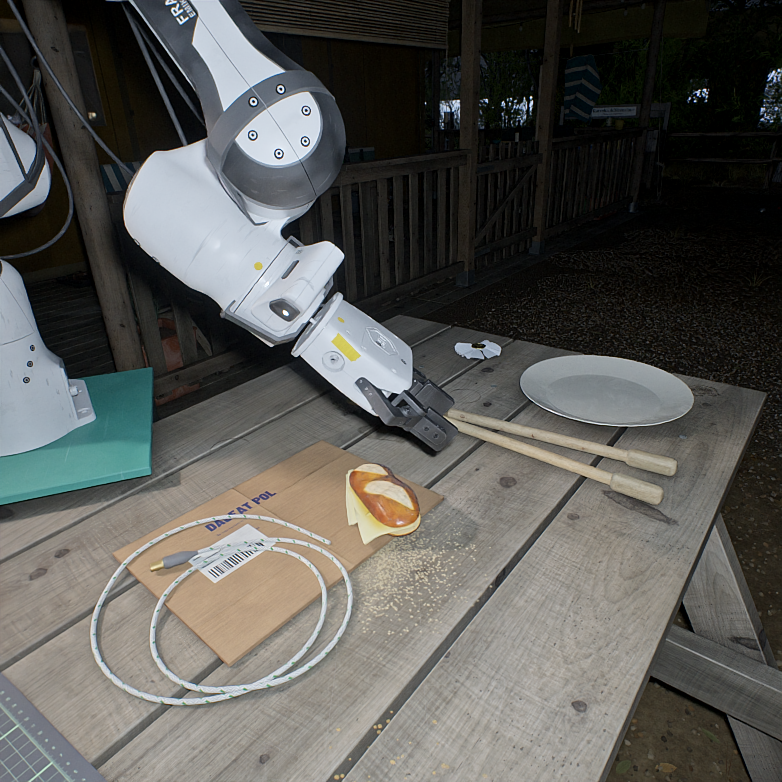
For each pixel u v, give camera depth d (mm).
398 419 523
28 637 516
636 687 453
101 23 4589
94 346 3319
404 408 534
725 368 2766
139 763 412
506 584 555
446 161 3653
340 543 608
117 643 507
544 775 395
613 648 486
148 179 472
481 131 7633
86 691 465
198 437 831
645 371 946
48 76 1836
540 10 6670
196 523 641
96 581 577
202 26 404
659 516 639
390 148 7651
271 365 2979
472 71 3601
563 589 547
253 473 742
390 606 535
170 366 2575
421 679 484
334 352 528
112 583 567
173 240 482
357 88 6923
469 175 3865
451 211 3917
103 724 439
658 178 8894
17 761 412
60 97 1862
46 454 744
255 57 409
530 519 641
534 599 537
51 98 1868
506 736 421
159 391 2433
